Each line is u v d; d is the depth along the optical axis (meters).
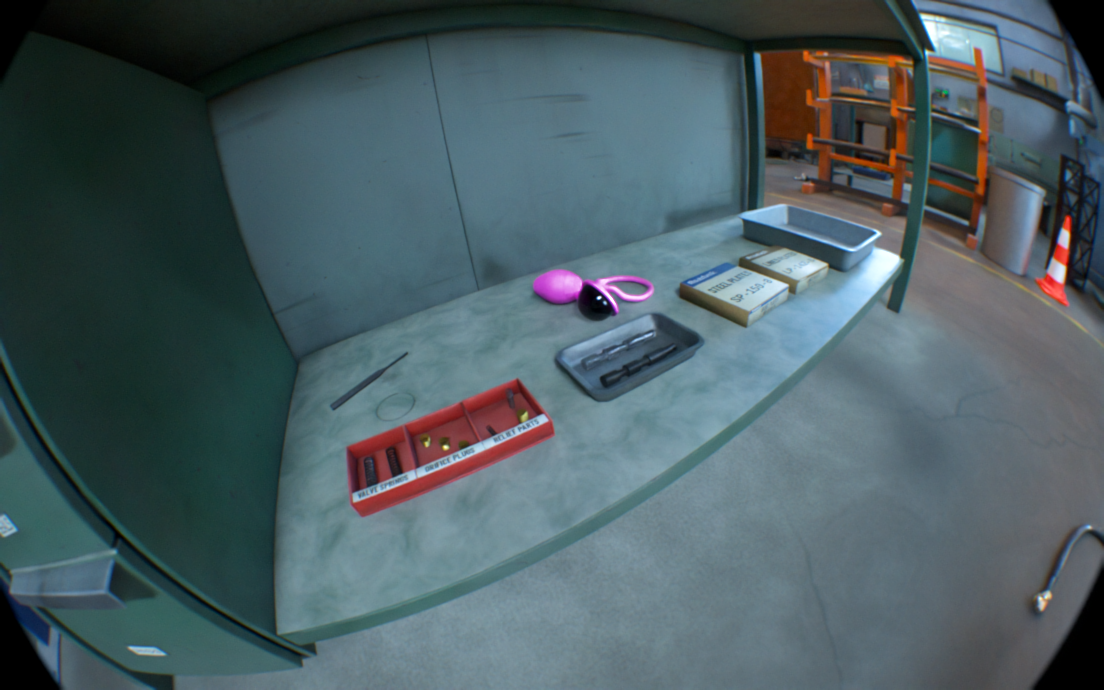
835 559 0.350
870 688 0.164
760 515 0.455
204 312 0.351
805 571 0.355
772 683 0.239
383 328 0.777
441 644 0.357
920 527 0.318
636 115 0.913
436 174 0.755
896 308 0.810
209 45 0.278
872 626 0.239
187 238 0.328
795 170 3.464
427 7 0.514
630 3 0.627
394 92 0.628
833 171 2.341
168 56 0.222
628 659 0.321
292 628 0.228
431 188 0.764
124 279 0.186
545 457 0.417
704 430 0.411
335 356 0.699
